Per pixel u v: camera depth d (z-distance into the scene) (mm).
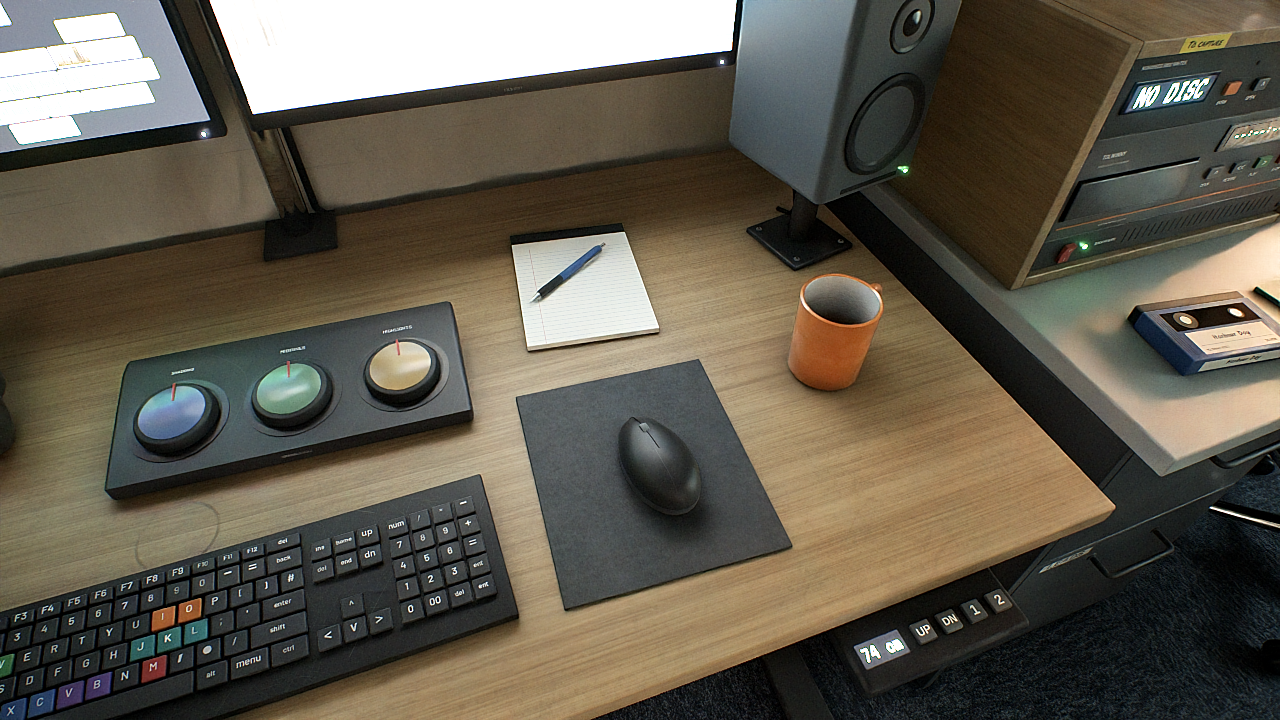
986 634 561
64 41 578
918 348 764
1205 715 1174
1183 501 954
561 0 703
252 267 846
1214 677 1221
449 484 605
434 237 897
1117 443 718
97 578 551
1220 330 758
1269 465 1516
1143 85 679
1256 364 756
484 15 687
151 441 607
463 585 539
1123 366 750
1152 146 756
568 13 714
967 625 566
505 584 546
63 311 783
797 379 727
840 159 711
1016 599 988
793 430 678
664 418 682
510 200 962
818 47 655
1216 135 784
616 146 1071
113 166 839
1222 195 880
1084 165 736
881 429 681
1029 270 838
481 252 875
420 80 709
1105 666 1237
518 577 562
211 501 607
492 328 775
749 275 852
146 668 486
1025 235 796
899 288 839
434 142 966
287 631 509
